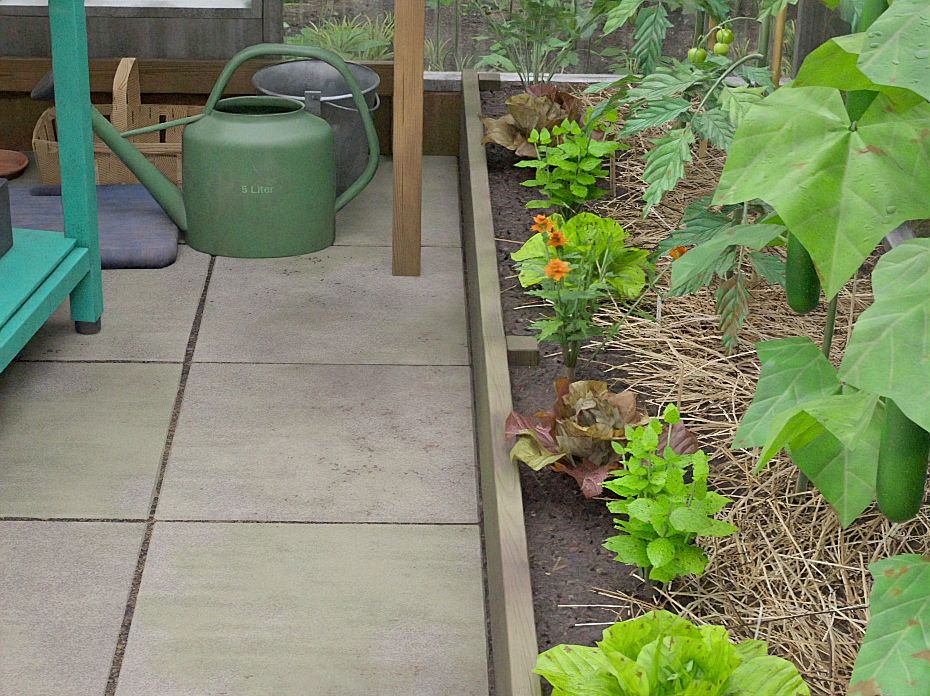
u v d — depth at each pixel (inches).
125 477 91.41
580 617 72.01
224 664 77.81
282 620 80.81
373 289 112.05
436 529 87.87
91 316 104.87
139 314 108.14
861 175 67.20
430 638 79.90
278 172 113.47
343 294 111.30
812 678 67.60
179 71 128.82
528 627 69.20
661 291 96.37
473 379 102.11
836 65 60.55
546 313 96.76
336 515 88.68
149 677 76.84
